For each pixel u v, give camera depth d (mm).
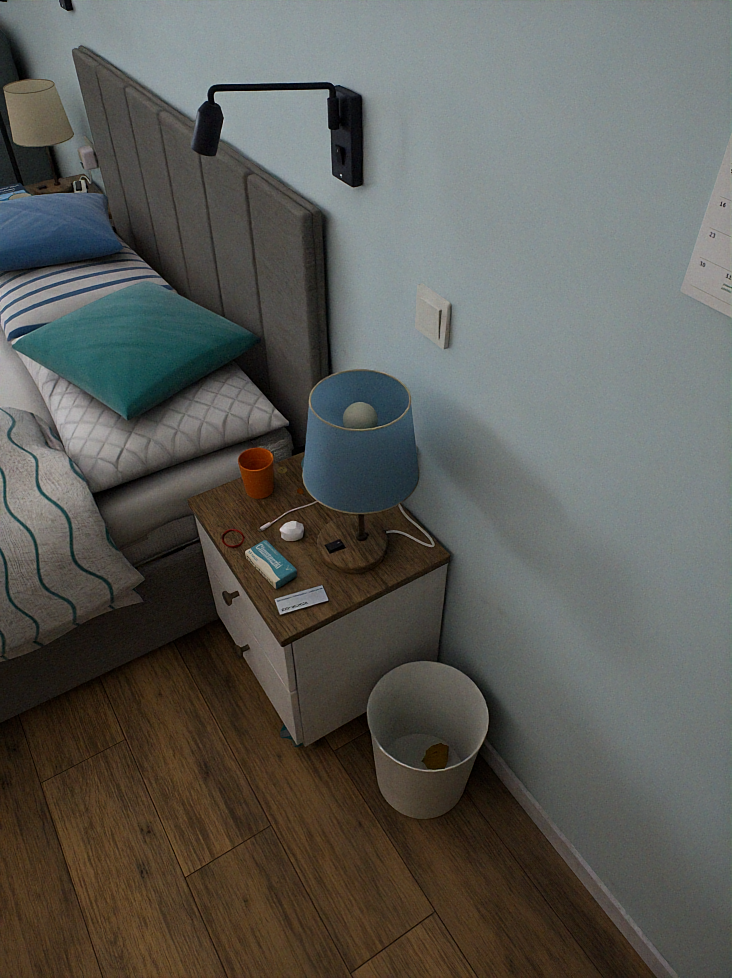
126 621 1728
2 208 2158
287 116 1369
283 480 1609
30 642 1502
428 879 1502
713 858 1107
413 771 1407
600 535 1050
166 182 1948
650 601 1011
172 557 1702
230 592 1578
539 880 1498
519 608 1320
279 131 1418
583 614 1158
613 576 1059
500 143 929
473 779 1653
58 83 2775
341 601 1367
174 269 2190
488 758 1662
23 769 1678
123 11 1898
